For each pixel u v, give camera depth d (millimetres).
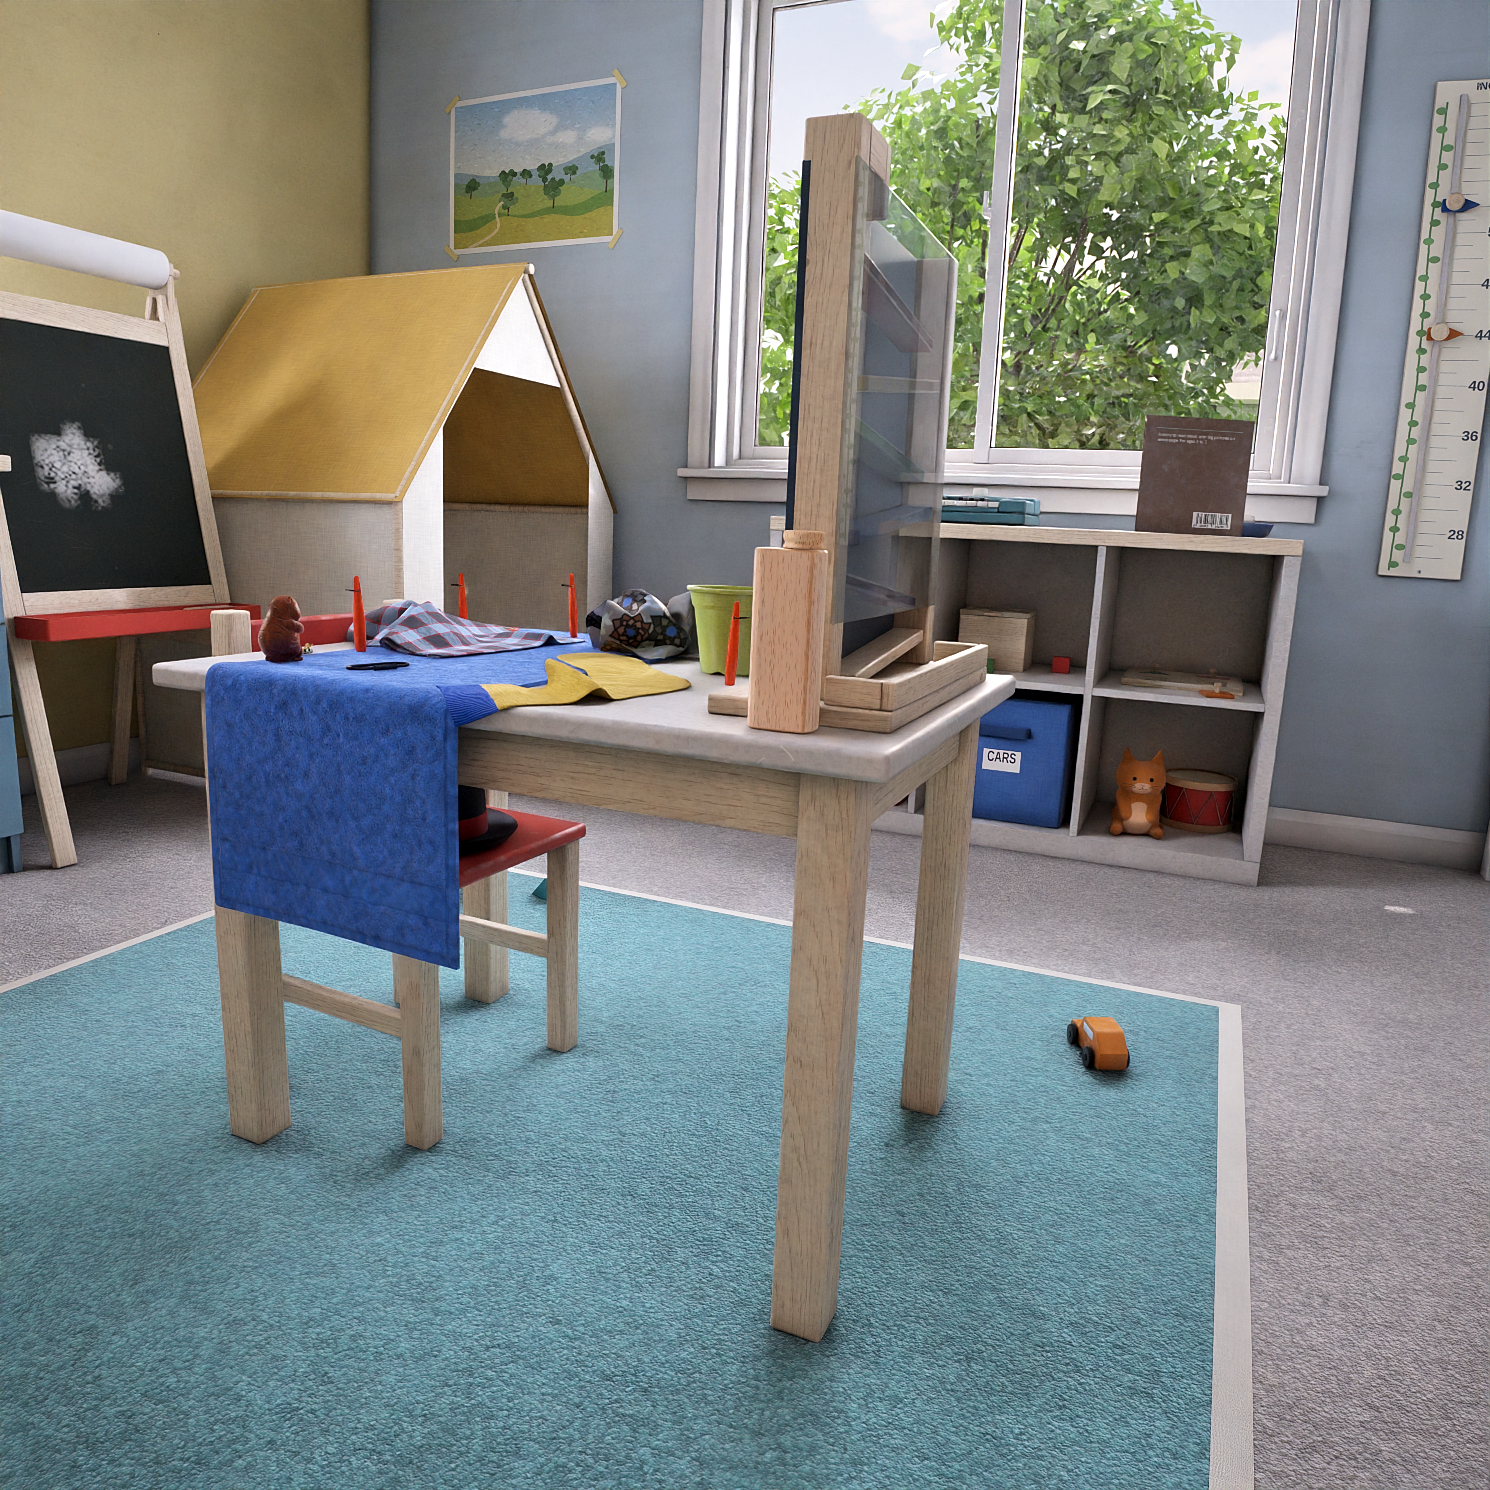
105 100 2359
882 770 725
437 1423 761
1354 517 2274
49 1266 894
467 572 3154
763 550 763
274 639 990
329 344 2514
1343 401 2245
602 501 2871
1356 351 2220
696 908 1857
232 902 993
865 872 810
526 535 3052
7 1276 877
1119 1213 1046
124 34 2374
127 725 2492
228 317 2751
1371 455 2241
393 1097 1204
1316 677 2356
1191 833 2305
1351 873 2228
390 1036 1347
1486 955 1781
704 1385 811
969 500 2346
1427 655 2261
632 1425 770
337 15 2932
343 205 3054
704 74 2664
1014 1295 924
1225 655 2399
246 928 1048
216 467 2412
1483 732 2241
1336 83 2140
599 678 998
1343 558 2296
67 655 2462
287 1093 1122
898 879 2076
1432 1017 1530
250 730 947
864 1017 1463
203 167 2619
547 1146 1124
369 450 2268
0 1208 964
